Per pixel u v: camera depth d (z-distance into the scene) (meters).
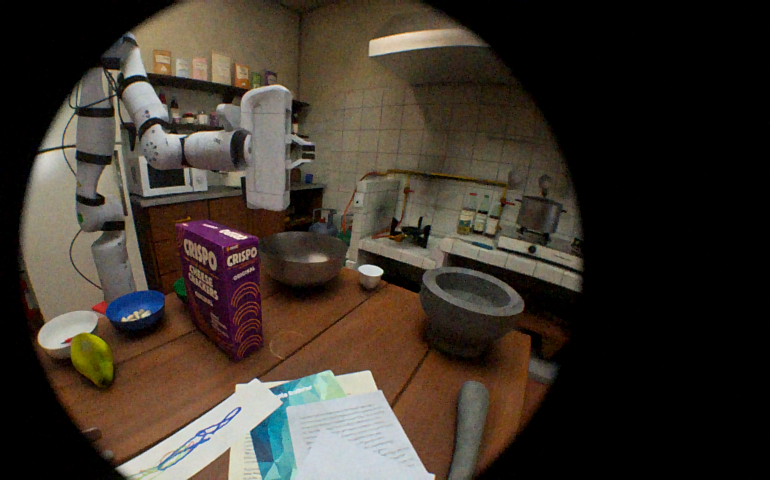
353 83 2.182
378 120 2.117
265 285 0.662
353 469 0.257
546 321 1.260
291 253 0.763
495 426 0.294
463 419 0.283
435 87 1.727
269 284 0.668
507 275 1.723
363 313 0.557
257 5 1.963
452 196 1.870
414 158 1.997
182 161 0.478
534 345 1.467
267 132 0.390
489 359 0.420
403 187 2.128
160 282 1.730
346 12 1.997
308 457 0.270
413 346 0.459
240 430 0.299
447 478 0.237
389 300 0.612
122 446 0.257
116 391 0.333
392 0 1.687
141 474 0.228
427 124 1.851
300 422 0.313
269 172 0.413
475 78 1.458
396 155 2.095
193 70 1.718
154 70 1.524
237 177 1.974
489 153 1.612
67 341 0.396
